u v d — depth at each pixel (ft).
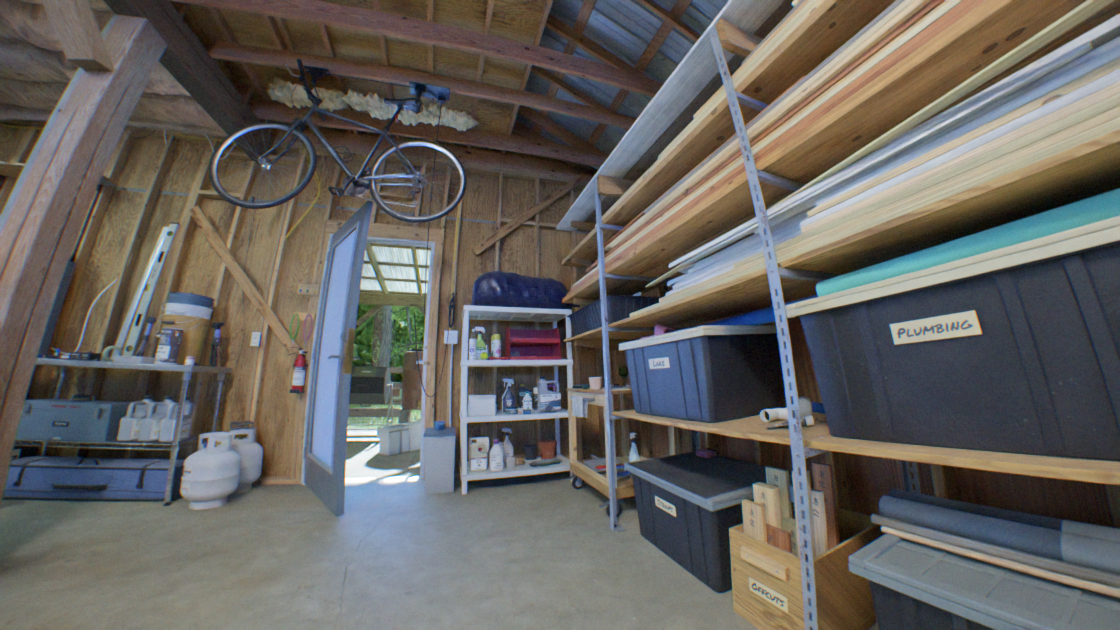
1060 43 1.760
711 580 3.746
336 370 7.155
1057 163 1.418
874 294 2.411
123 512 4.848
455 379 10.025
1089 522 2.074
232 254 8.505
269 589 3.497
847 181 2.648
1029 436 1.558
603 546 5.105
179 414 5.929
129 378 6.884
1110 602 1.272
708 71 4.766
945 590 1.673
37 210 3.597
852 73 2.576
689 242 5.537
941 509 2.331
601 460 8.026
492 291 9.328
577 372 11.133
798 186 3.686
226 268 8.272
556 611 3.511
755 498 3.676
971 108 1.737
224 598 3.199
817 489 3.391
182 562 3.743
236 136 6.347
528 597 3.785
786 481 3.554
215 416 7.072
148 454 6.642
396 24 6.813
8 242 3.373
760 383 4.633
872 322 2.476
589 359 11.707
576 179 13.092
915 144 2.154
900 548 2.265
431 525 5.853
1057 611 1.329
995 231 1.843
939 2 1.930
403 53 8.107
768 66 3.404
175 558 3.803
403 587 3.870
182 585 3.285
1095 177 1.520
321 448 7.119
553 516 6.415
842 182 2.692
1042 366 1.527
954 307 1.956
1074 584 1.415
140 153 8.168
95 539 3.869
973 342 1.850
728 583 3.683
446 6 7.020
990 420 1.739
